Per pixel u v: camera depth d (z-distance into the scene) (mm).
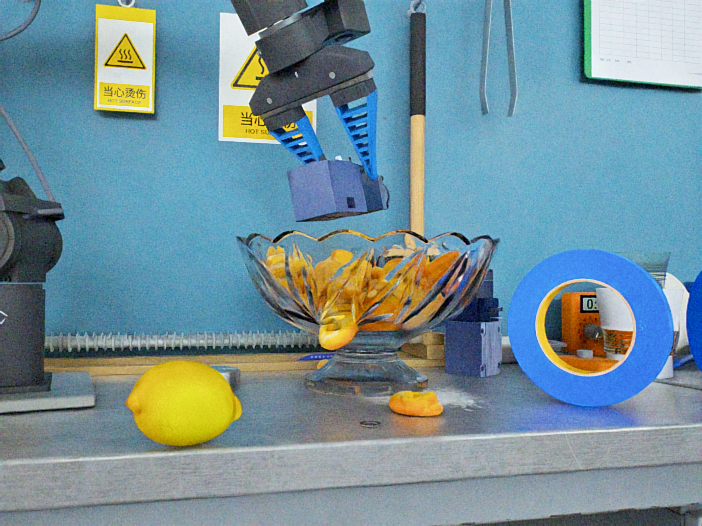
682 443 462
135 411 374
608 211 969
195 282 823
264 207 846
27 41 783
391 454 410
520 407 517
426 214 900
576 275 530
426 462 416
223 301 831
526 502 455
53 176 786
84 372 623
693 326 625
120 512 391
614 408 516
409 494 434
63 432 422
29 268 538
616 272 513
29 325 527
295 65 556
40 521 380
